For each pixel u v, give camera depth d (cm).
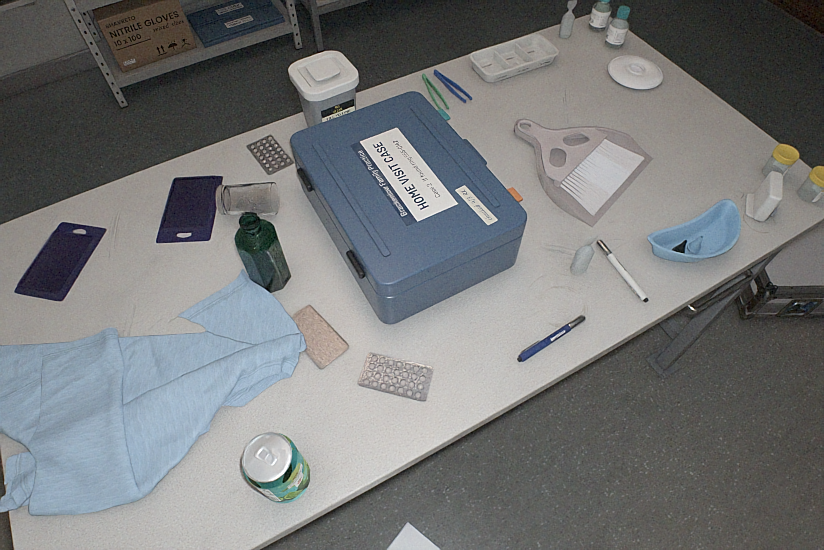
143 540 66.8
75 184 211.6
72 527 67.6
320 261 91.2
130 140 225.7
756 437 152.2
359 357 81.2
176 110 236.3
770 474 146.1
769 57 256.6
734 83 244.6
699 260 89.8
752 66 252.2
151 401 74.2
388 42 263.3
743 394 159.6
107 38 216.1
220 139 225.0
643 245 92.5
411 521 141.2
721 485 144.9
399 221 80.0
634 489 144.9
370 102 114.5
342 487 70.6
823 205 97.5
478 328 83.8
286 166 103.9
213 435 74.6
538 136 104.7
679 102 114.2
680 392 160.4
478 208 81.2
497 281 88.6
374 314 85.3
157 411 73.8
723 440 151.9
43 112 237.7
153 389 75.4
